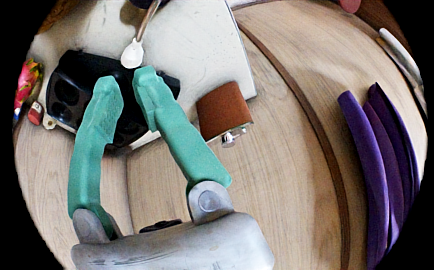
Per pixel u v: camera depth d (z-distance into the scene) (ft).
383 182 0.237
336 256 0.310
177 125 0.225
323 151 0.677
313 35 1.027
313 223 0.531
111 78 0.209
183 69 0.640
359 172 0.498
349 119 0.540
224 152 0.938
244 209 0.741
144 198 1.043
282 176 0.736
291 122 0.835
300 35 1.091
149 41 0.439
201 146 0.213
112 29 0.302
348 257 0.233
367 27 0.661
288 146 0.789
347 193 0.497
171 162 1.072
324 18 1.073
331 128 0.699
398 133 0.210
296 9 1.353
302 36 1.076
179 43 0.499
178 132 0.216
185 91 0.787
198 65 0.642
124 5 0.238
